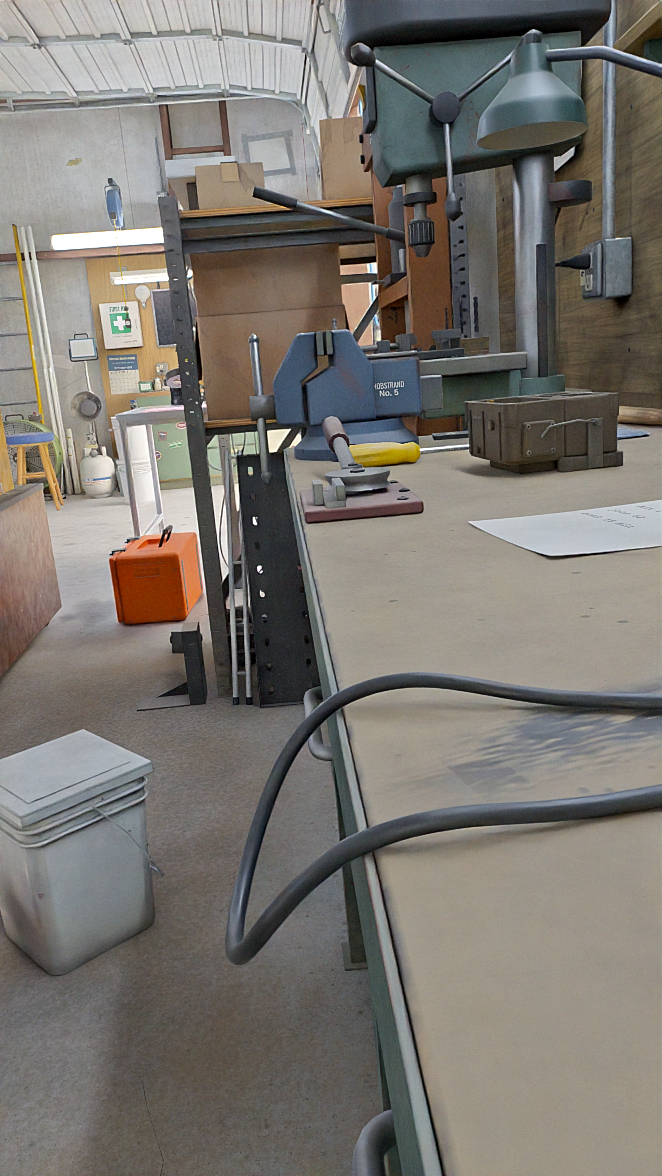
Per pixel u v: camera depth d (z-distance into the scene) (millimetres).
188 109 8123
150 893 1721
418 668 366
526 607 439
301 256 2708
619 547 546
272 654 2797
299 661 2802
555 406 872
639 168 1616
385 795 262
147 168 8212
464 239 2624
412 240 1642
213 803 2201
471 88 1507
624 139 1669
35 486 3765
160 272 7951
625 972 182
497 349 2709
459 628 415
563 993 177
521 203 1632
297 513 784
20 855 1559
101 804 1599
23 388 8587
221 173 2620
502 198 2507
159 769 2418
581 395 891
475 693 321
